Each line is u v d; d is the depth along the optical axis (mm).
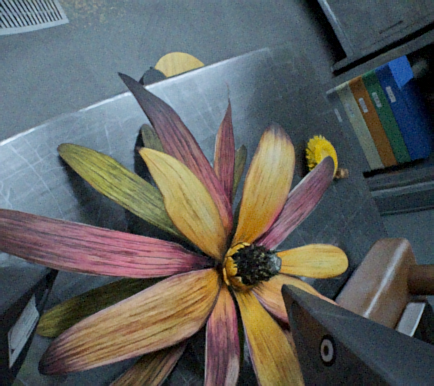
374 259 224
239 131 201
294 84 246
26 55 841
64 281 127
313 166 235
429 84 1942
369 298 190
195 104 183
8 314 57
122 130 154
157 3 1157
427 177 1308
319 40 1830
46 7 894
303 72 256
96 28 990
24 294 65
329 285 230
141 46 1085
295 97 244
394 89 1266
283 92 236
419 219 1213
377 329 75
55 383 116
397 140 1367
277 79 234
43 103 859
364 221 275
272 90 228
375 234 283
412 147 1332
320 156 230
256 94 217
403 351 63
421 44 1023
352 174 275
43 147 130
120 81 1016
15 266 77
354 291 203
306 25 1775
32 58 851
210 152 184
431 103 1565
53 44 895
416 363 58
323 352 73
